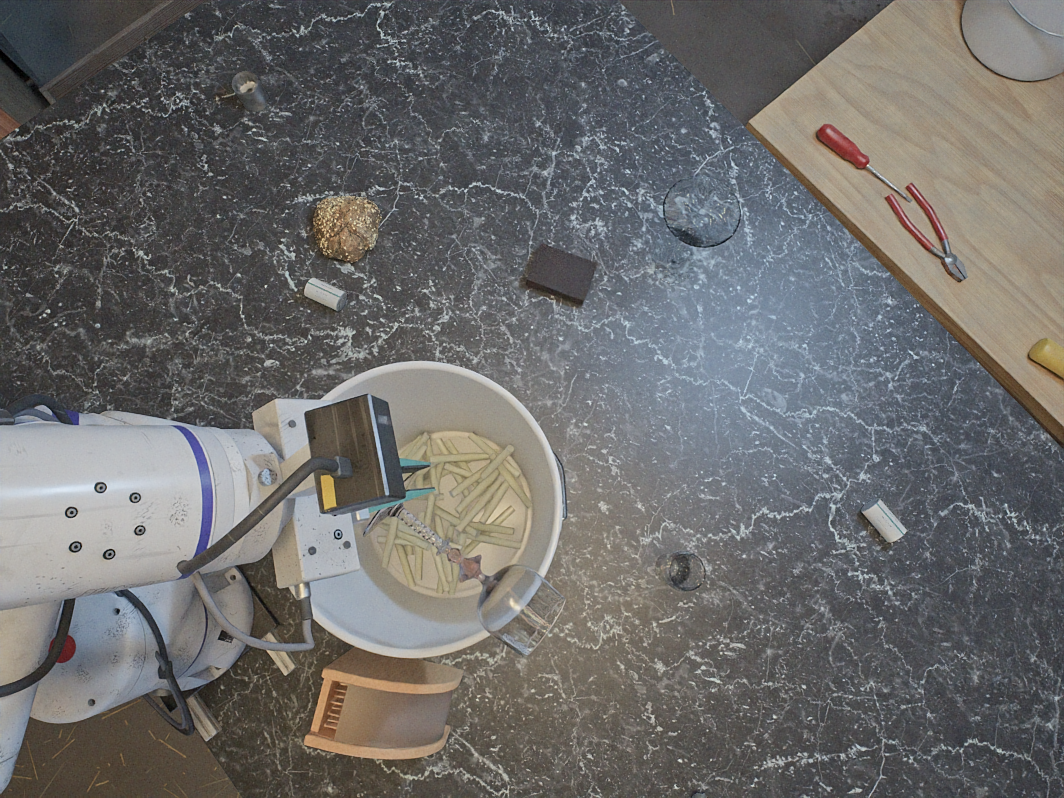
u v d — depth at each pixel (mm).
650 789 987
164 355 1117
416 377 772
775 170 1183
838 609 1036
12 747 447
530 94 1213
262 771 992
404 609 886
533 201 1171
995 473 1077
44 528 346
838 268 1147
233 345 1121
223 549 365
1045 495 1070
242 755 996
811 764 993
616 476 1077
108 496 371
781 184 1178
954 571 1047
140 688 778
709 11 2277
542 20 1243
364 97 1212
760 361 1114
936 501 1069
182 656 847
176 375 1111
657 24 2267
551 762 994
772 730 1002
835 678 1017
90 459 373
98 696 722
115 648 732
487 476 1026
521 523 1057
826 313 1131
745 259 1150
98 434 392
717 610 1036
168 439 417
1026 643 1026
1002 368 1151
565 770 992
